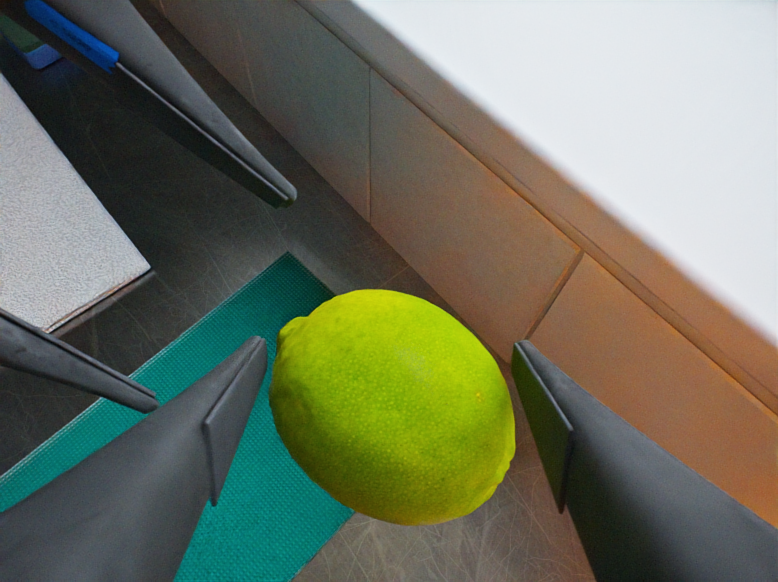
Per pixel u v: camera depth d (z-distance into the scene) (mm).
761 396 298
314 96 506
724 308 236
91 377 118
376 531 450
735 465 343
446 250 478
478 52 299
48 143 616
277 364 146
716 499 80
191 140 140
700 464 370
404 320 137
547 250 364
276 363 150
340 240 574
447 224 449
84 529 72
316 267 559
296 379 134
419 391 127
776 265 242
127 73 127
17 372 505
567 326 398
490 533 451
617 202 256
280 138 633
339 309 143
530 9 315
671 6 317
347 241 573
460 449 127
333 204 594
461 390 130
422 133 399
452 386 129
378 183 507
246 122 643
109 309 534
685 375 329
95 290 531
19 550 68
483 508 459
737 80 292
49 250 551
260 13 493
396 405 126
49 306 522
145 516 81
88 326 526
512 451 144
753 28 310
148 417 103
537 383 124
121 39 126
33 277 536
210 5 575
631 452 92
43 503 77
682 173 264
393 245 565
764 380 242
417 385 127
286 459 472
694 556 69
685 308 253
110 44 125
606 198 257
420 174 436
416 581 435
